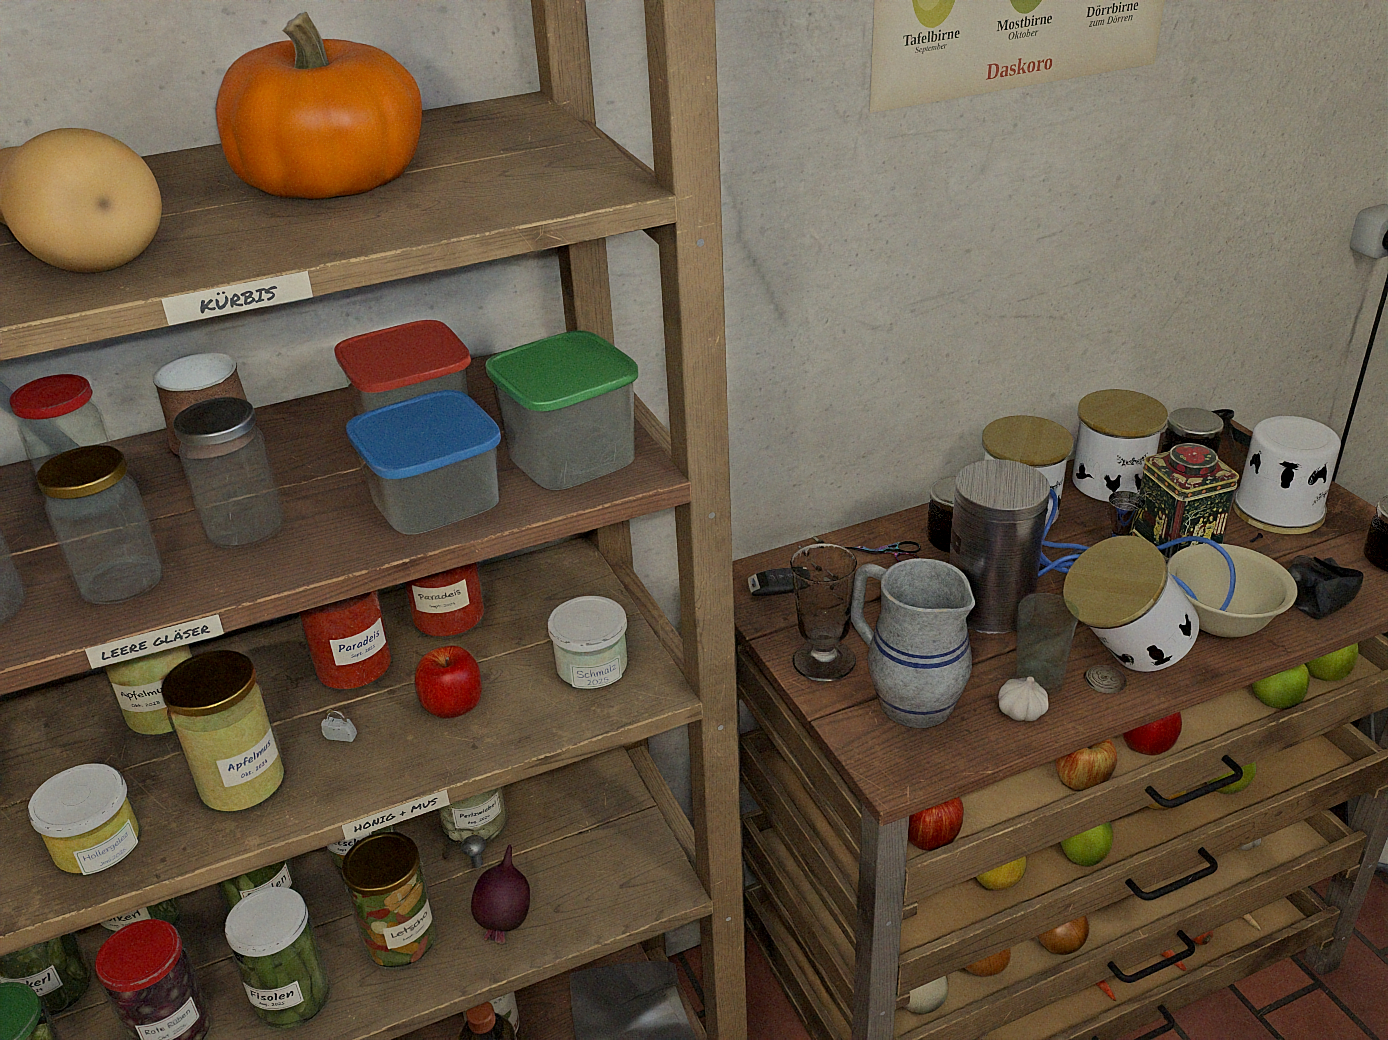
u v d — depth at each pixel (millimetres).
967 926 1675
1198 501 1659
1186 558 1625
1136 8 1610
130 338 1310
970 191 1648
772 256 1575
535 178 1118
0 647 1061
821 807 1661
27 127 1178
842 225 1594
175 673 1240
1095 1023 1873
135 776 1327
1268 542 1749
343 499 1226
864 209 1595
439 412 1206
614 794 1716
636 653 1456
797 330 1646
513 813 1695
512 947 1520
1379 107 1871
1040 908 1637
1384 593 1648
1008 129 1624
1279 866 1884
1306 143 1848
